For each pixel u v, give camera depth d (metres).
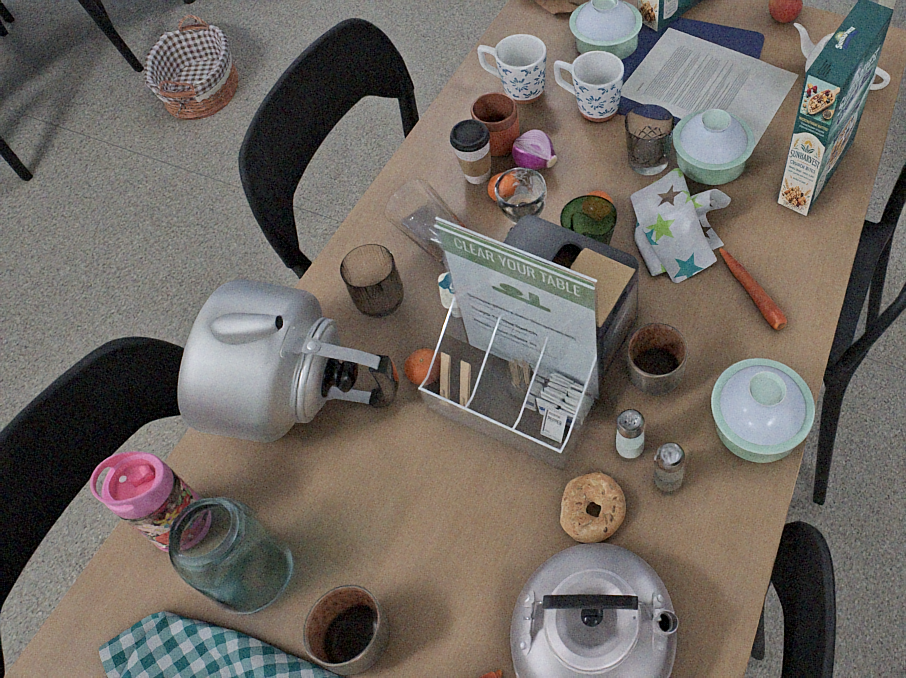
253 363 1.049
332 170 2.448
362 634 1.030
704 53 1.697
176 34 2.609
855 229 1.438
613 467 1.173
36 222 2.309
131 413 1.274
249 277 2.217
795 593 1.124
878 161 1.534
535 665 0.950
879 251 1.757
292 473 1.157
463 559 1.093
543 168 1.504
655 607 0.986
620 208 1.453
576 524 1.099
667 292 1.351
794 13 1.725
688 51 1.699
